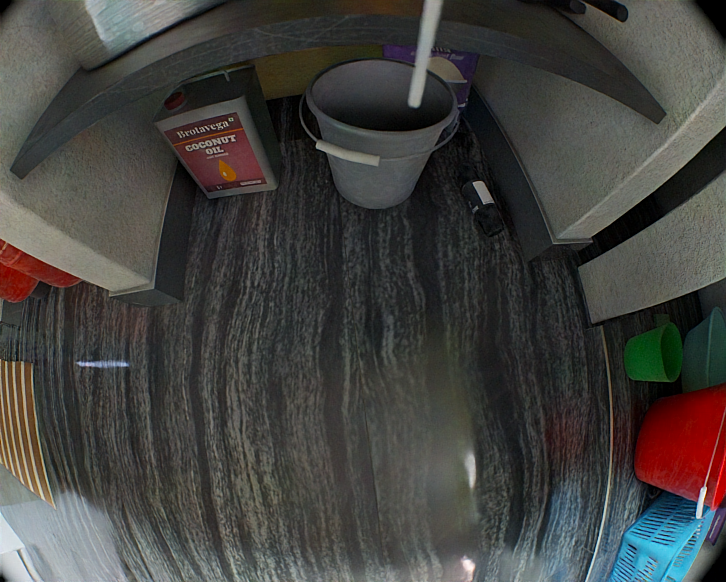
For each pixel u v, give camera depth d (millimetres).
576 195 344
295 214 544
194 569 330
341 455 423
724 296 308
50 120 110
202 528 369
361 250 522
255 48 124
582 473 386
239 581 331
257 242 528
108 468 387
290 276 508
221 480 403
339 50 532
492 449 418
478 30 117
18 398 399
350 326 483
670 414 280
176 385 451
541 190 434
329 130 360
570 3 68
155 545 339
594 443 403
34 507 278
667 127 130
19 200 127
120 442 409
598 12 124
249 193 561
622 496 311
